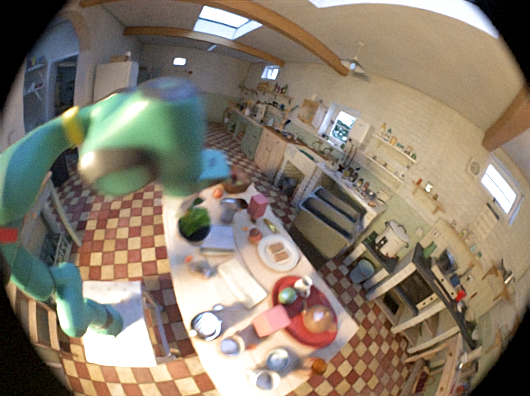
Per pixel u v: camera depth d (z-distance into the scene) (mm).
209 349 371
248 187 1298
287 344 468
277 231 1007
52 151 77
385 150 1815
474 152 749
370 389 536
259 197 917
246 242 856
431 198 1235
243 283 648
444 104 957
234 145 4140
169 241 675
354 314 1358
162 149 145
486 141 510
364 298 1571
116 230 1188
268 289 669
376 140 1783
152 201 1721
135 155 123
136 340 330
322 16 858
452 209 1079
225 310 525
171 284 1097
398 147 1555
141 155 128
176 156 163
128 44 1456
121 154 113
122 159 114
